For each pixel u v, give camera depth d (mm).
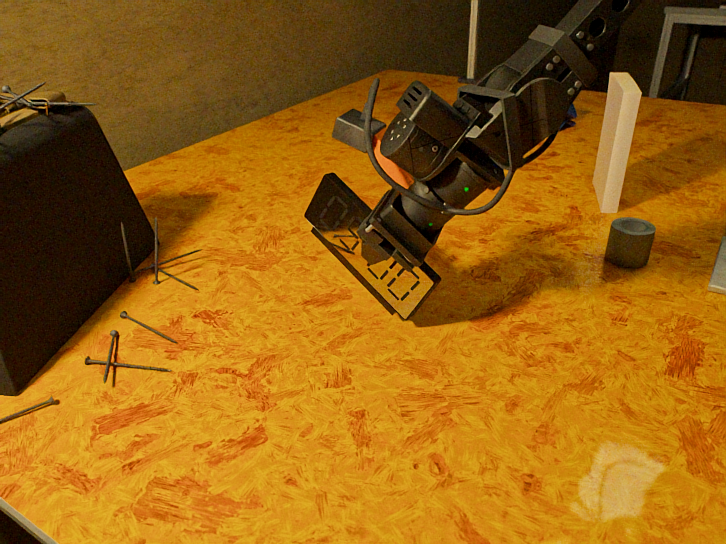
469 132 543
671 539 453
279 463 528
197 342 684
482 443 541
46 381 633
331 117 1451
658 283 764
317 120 1432
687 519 468
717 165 1108
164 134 1377
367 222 618
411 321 708
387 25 1998
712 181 1044
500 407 580
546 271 798
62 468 530
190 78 1395
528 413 572
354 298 754
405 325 701
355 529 469
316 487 504
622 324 691
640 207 961
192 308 745
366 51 1940
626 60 4625
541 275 789
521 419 565
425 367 635
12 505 498
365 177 1107
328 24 1749
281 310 736
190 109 1419
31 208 649
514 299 742
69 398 609
